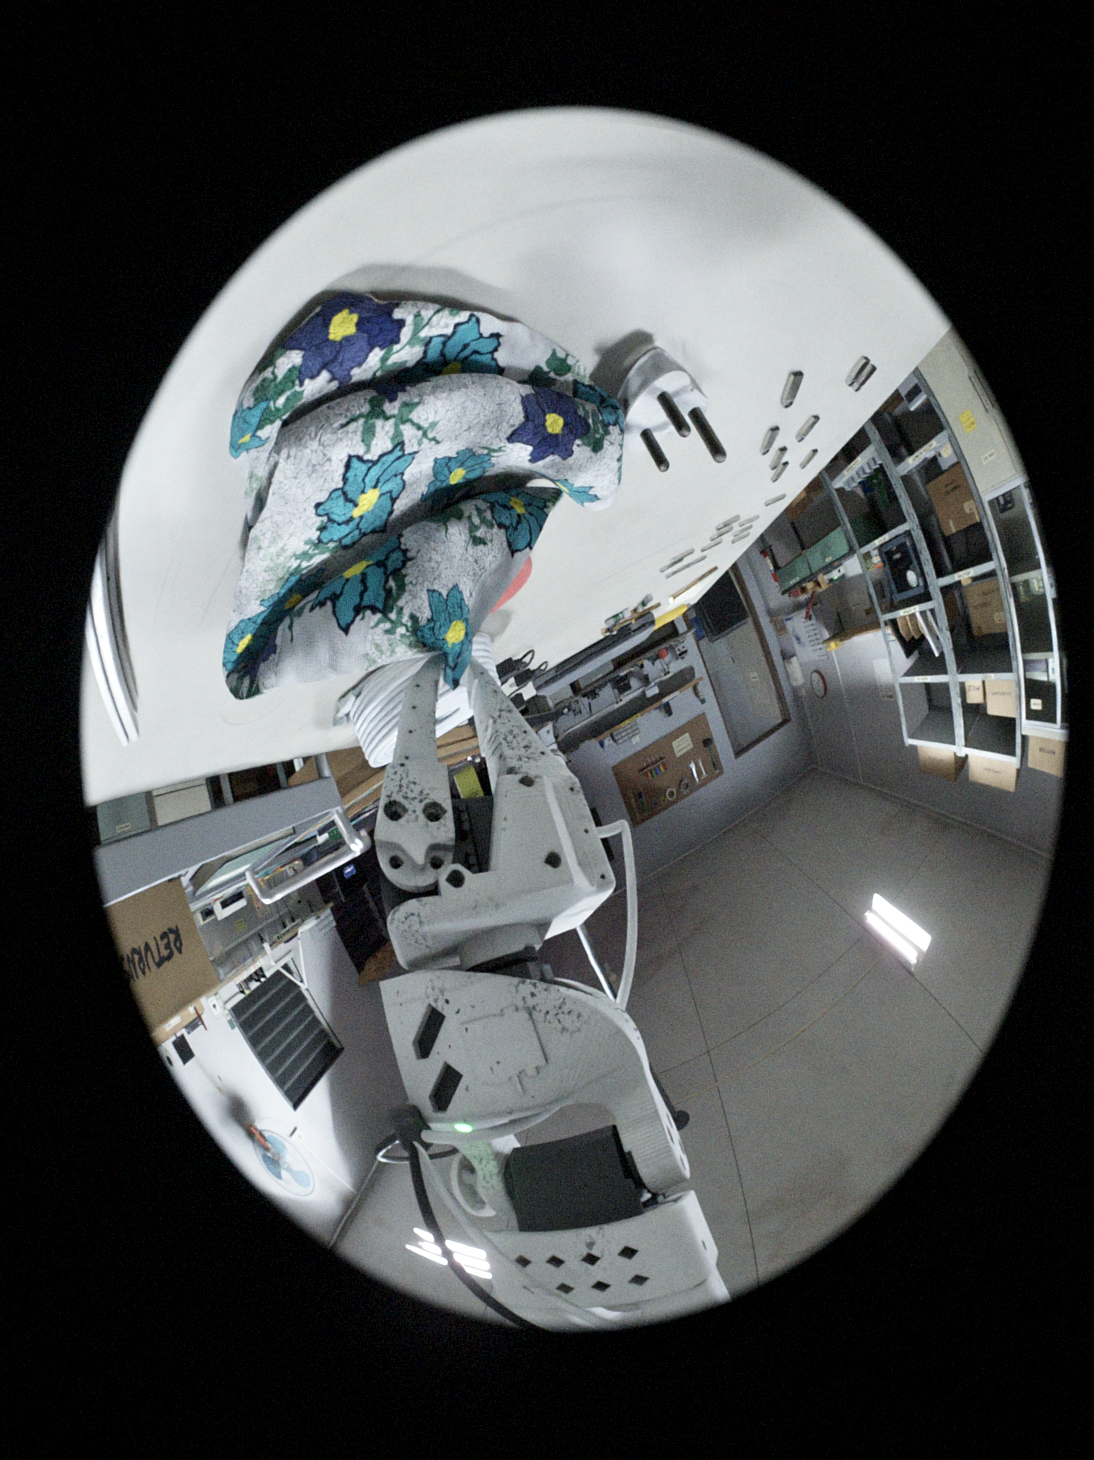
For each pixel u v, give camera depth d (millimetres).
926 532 1033
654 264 67
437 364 74
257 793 1742
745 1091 1099
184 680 92
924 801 1649
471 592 137
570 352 105
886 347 77
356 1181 674
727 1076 1262
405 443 78
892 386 128
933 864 1222
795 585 2312
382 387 62
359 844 442
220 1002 640
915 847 1504
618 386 135
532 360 95
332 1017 1579
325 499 69
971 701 805
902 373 99
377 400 61
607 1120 1344
